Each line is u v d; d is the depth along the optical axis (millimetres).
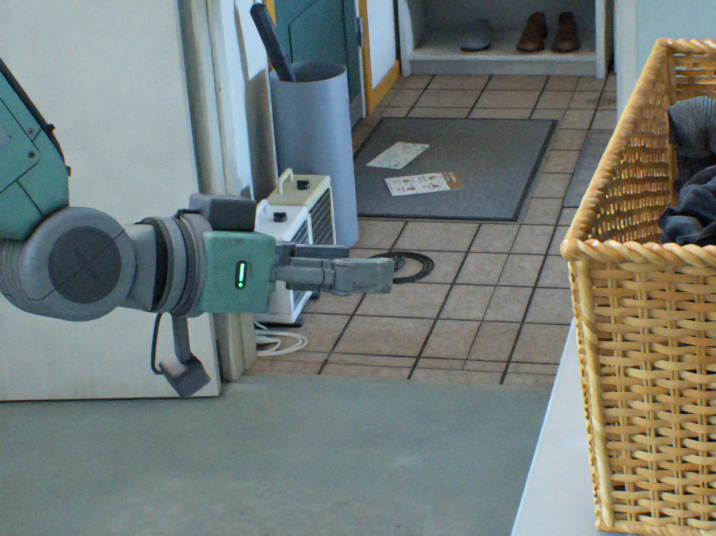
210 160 3271
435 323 3690
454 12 5853
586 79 5434
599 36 5374
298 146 4006
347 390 3404
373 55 5270
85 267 944
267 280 1017
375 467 3093
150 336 3352
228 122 3319
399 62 5597
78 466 3170
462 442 3162
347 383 3434
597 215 1180
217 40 3230
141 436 3271
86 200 3233
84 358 3385
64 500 3049
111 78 3121
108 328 3351
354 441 3195
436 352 3546
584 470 1323
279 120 4013
